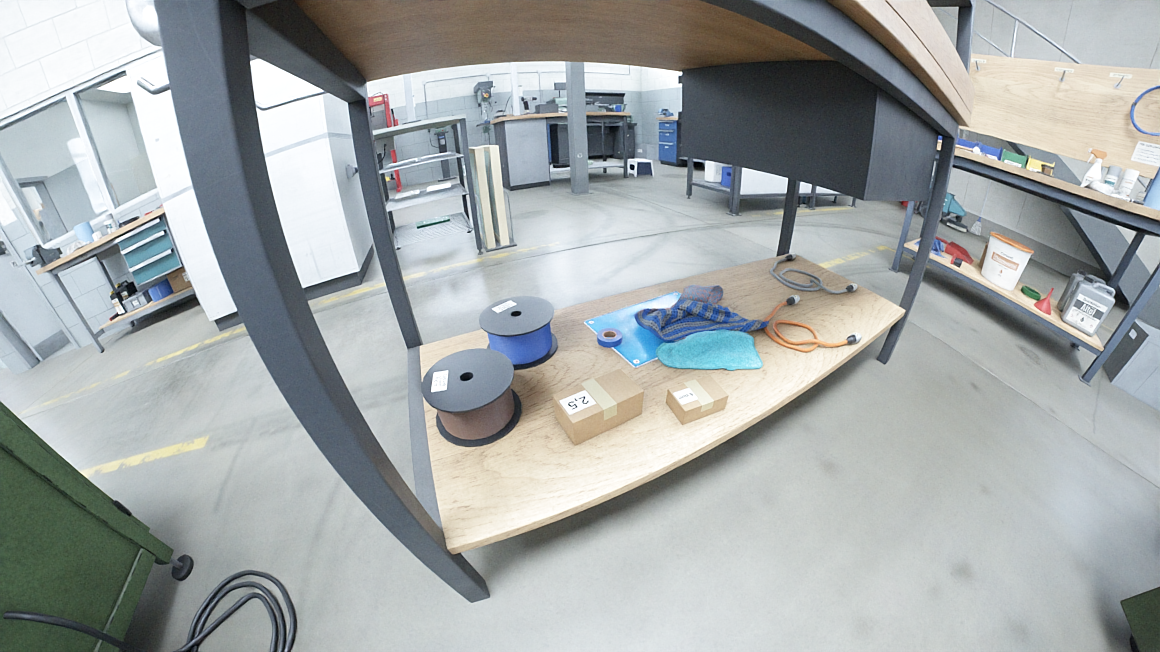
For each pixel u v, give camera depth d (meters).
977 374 0.822
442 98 5.014
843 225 2.534
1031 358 0.825
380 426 0.833
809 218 2.647
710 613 0.441
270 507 0.559
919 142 0.518
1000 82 0.859
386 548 0.541
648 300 0.916
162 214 1.176
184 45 0.068
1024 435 0.541
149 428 0.662
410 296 1.516
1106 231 1.145
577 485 0.464
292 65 0.208
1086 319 0.611
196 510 0.479
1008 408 0.648
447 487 0.456
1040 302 0.838
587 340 0.773
